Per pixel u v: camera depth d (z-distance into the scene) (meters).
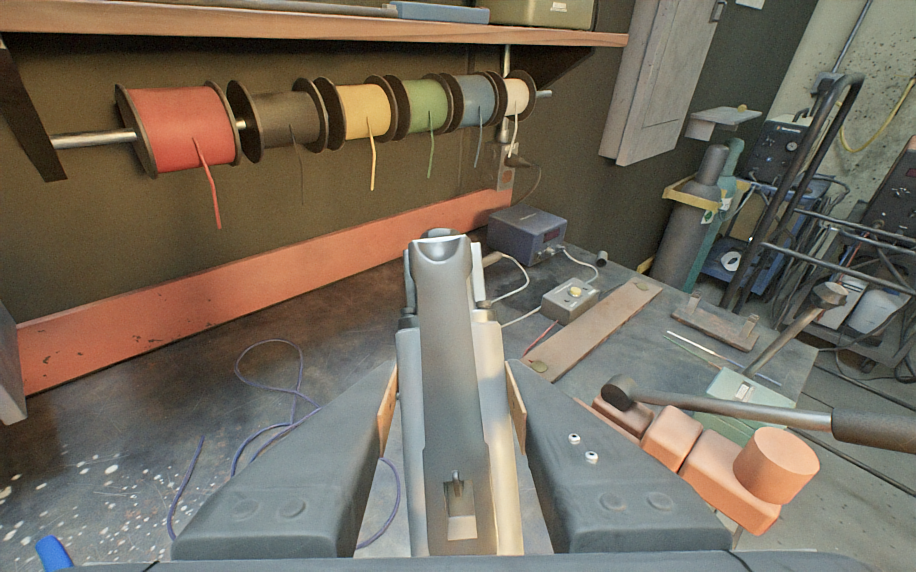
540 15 0.616
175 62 0.485
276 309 0.701
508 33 0.518
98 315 0.531
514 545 0.135
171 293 0.582
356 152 0.703
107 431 0.484
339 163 0.690
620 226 1.712
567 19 0.662
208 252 0.604
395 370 0.147
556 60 0.761
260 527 0.073
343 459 0.093
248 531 0.073
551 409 0.115
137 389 0.539
